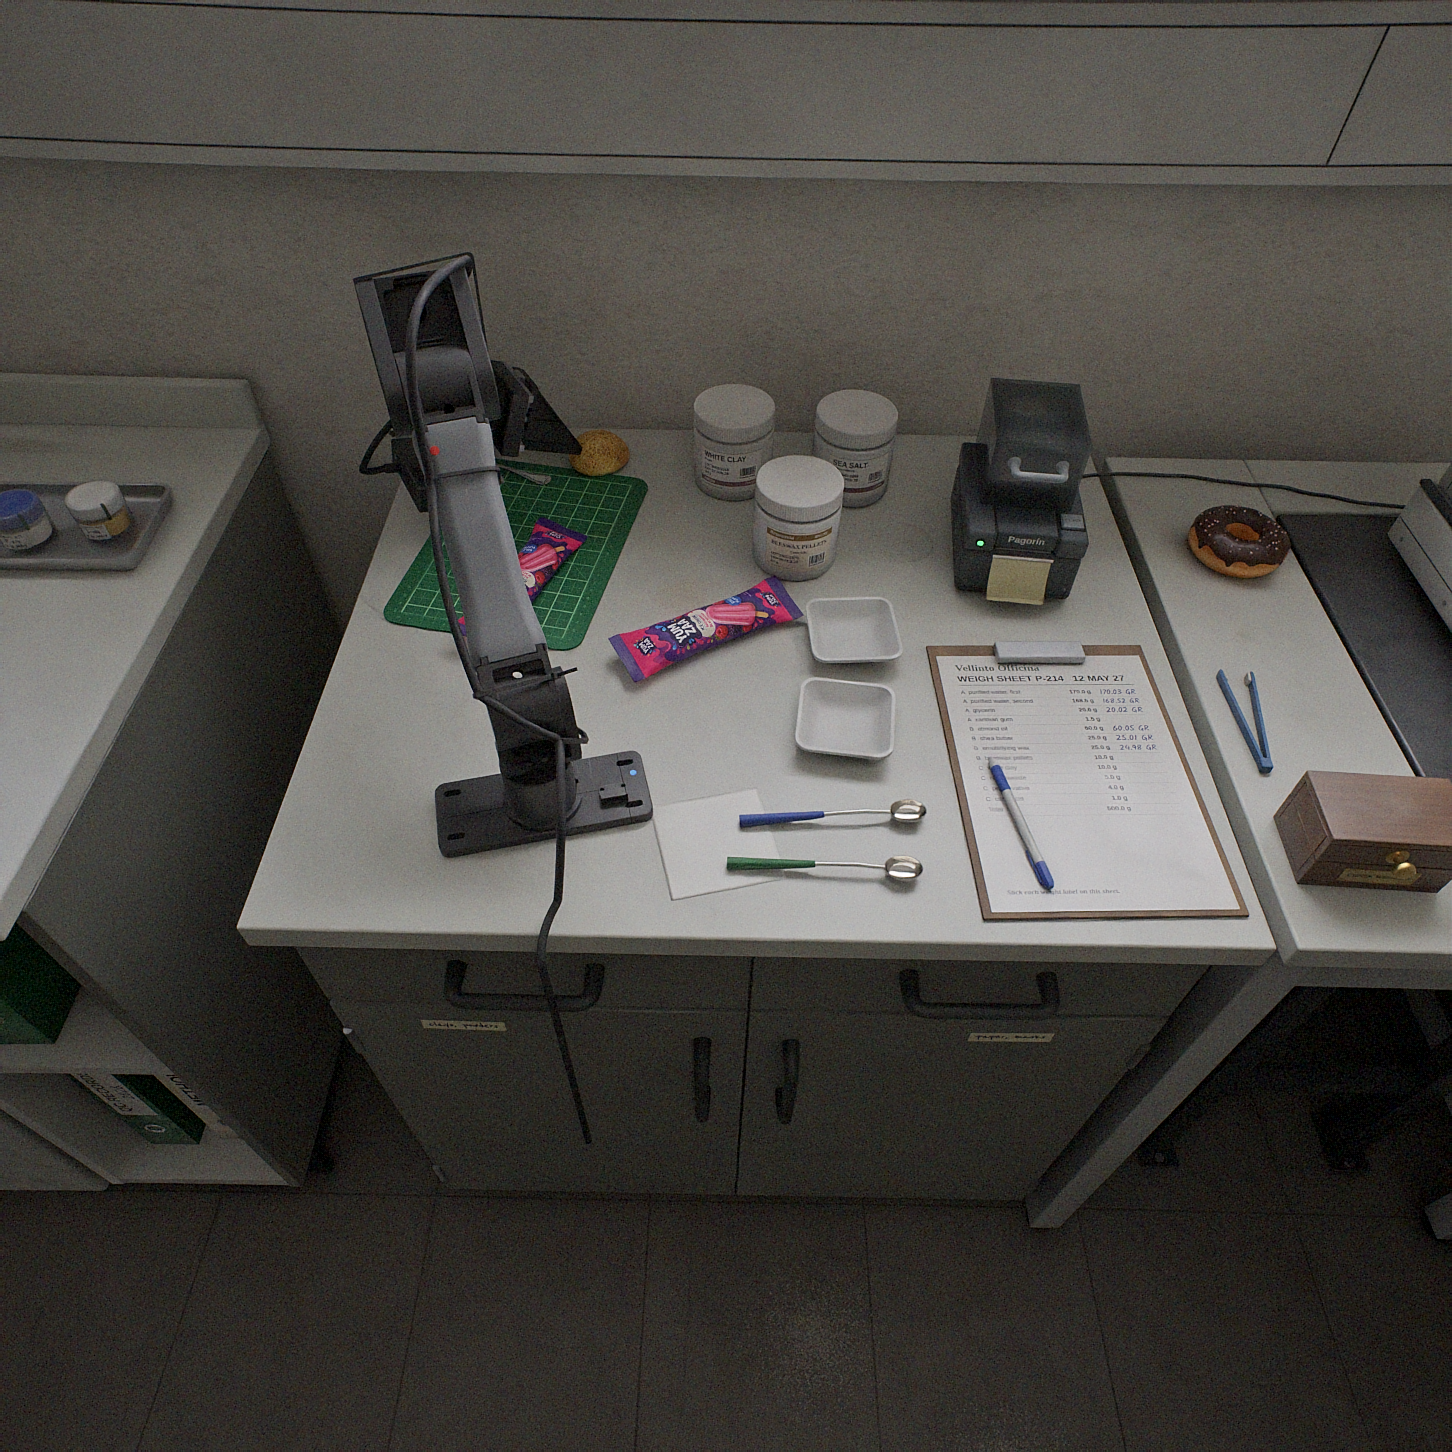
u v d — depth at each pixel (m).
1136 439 1.306
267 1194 1.537
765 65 0.955
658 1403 1.370
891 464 1.240
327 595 1.536
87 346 1.233
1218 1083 1.384
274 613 1.324
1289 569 1.121
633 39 0.941
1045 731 0.956
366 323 0.774
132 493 1.169
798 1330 1.428
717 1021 1.003
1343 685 1.006
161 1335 1.417
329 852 0.865
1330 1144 1.596
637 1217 1.522
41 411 1.260
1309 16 0.923
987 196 1.083
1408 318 1.179
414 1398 1.371
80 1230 1.503
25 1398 1.371
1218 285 1.152
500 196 1.091
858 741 0.951
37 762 0.924
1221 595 1.092
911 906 0.837
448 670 1.006
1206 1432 1.358
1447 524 1.041
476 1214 1.522
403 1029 1.031
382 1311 1.437
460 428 0.786
